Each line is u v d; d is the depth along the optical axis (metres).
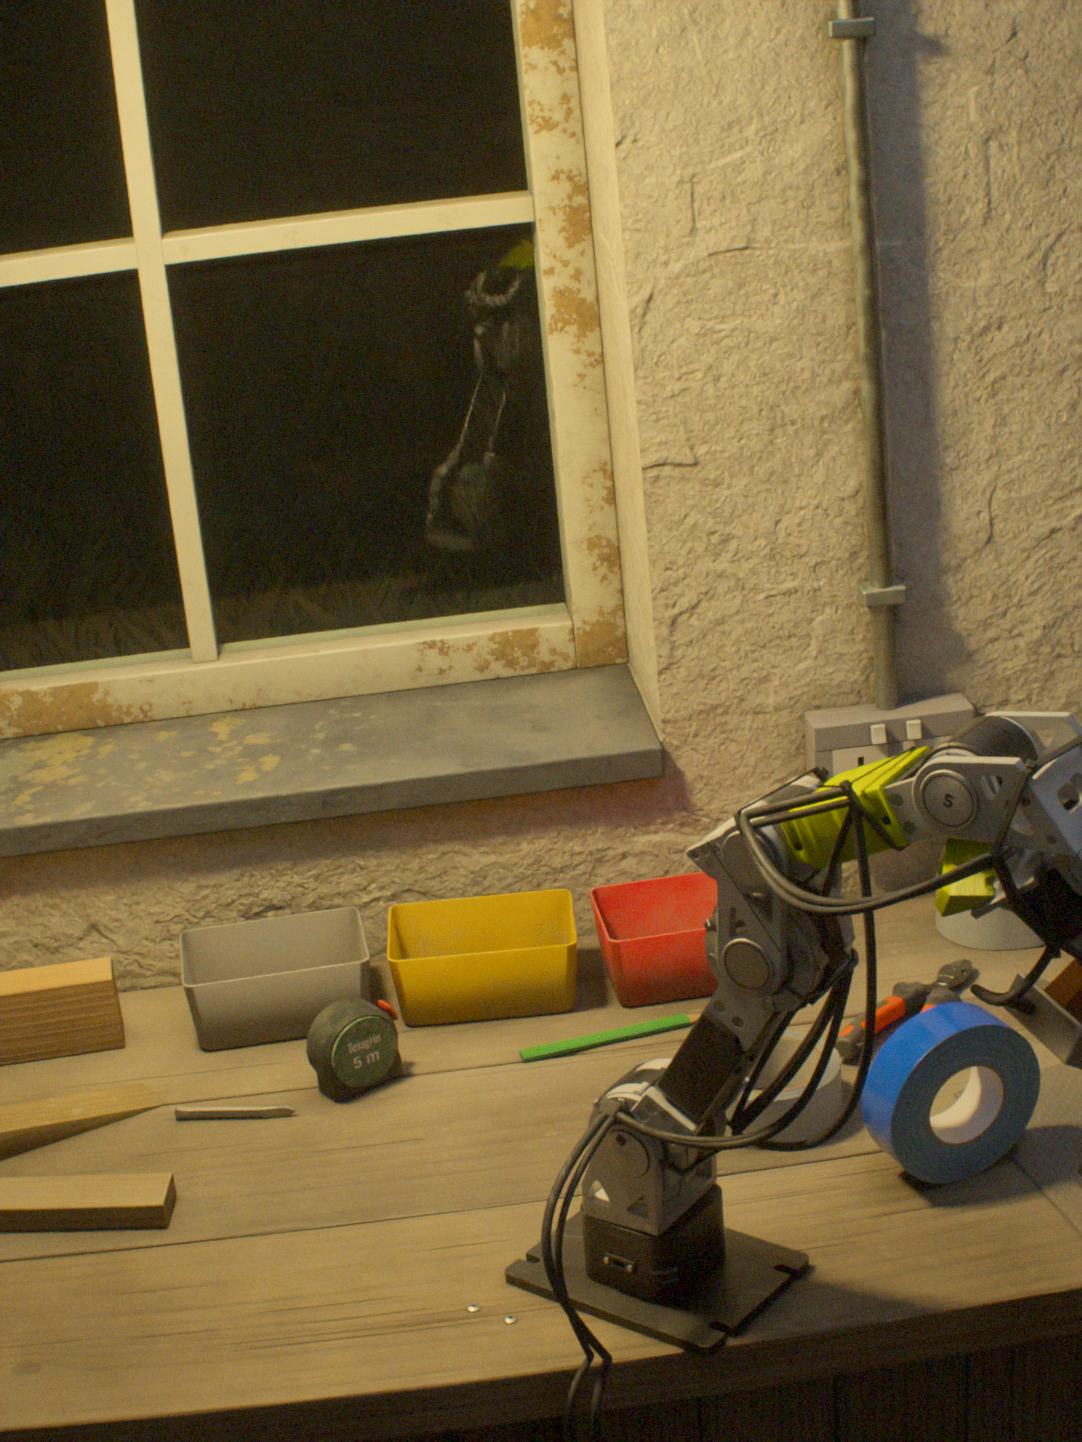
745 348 2.015
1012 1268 1.652
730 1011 1.523
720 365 2.018
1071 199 1.995
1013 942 2.090
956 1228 1.706
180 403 2.192
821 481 2.066
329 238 2.152
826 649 2.124
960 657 2.141
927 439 2.062
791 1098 1.815
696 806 2.166
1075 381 2.056
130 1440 1.585
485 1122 1.908
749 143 1.950
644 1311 1.635
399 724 2.226
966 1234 1.698
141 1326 1.678
